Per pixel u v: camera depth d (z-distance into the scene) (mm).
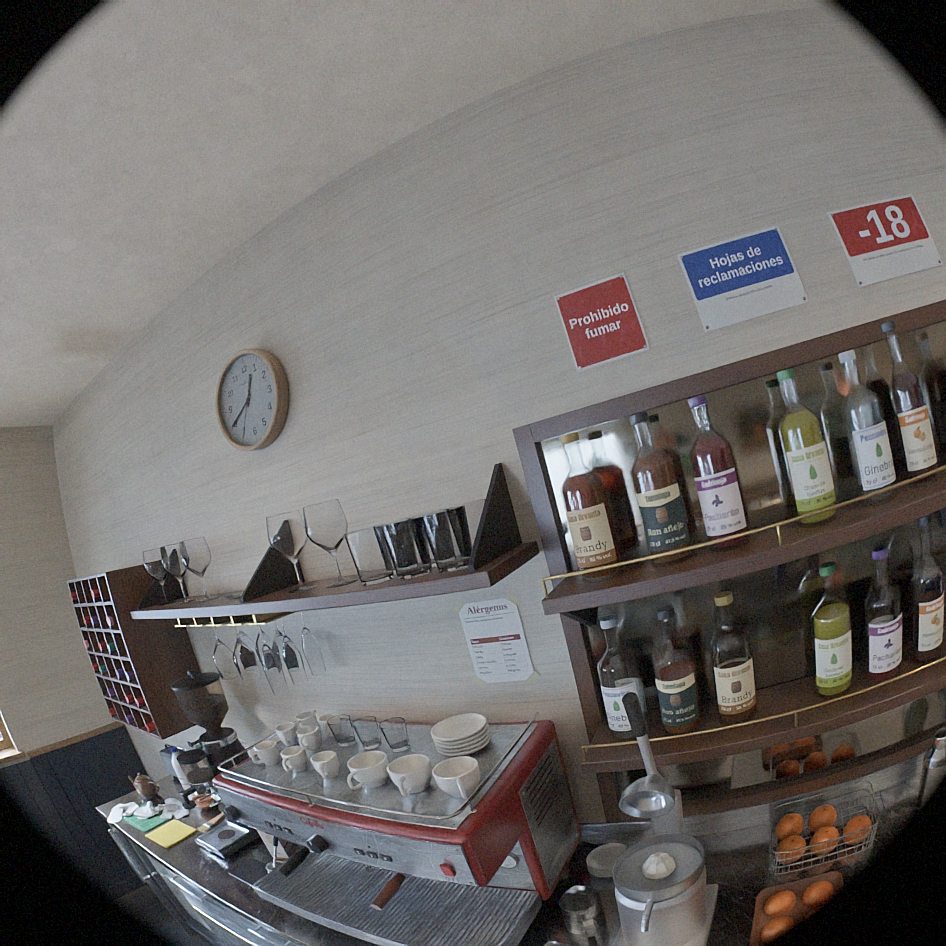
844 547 833
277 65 824
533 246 1105
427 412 1238
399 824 747
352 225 1317
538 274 1105
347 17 746
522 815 838
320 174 1301
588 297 1057
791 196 844
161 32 586
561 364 1094
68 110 640
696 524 975
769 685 900
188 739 1894
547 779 962
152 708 1488
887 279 761
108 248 1211
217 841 1236
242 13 635
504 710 1187
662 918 571
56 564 2228
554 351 1100
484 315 1165
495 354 1158
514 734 1036
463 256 1180
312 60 846
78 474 2196
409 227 1240
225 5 595
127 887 1619
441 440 1226
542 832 876
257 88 874
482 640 1201
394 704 1331
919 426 653
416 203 1228
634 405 1000
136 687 1548
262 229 1475
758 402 910
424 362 1236
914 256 720
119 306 1567
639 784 660
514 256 1126
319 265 1370
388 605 1316
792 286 866
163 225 1240
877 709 624
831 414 841
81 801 1726
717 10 799
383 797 853
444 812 765
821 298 842
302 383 1407
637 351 1020
